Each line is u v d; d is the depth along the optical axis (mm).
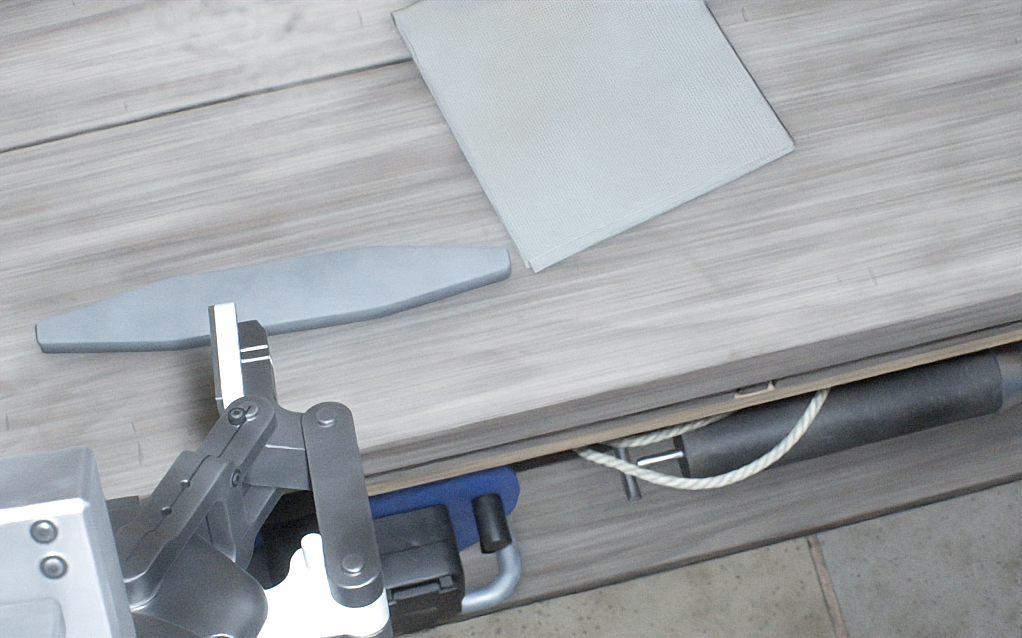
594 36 1118
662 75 1109
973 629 1898
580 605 1908
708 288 1066
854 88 1114
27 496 374
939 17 1132
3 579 374
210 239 1076
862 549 1930
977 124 1105
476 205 1084
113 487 1021
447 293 1056
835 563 1925
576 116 1099
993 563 1924
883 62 1120
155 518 487
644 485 1743
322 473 501
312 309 1044
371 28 1127
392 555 1531
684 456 1713
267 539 1450
